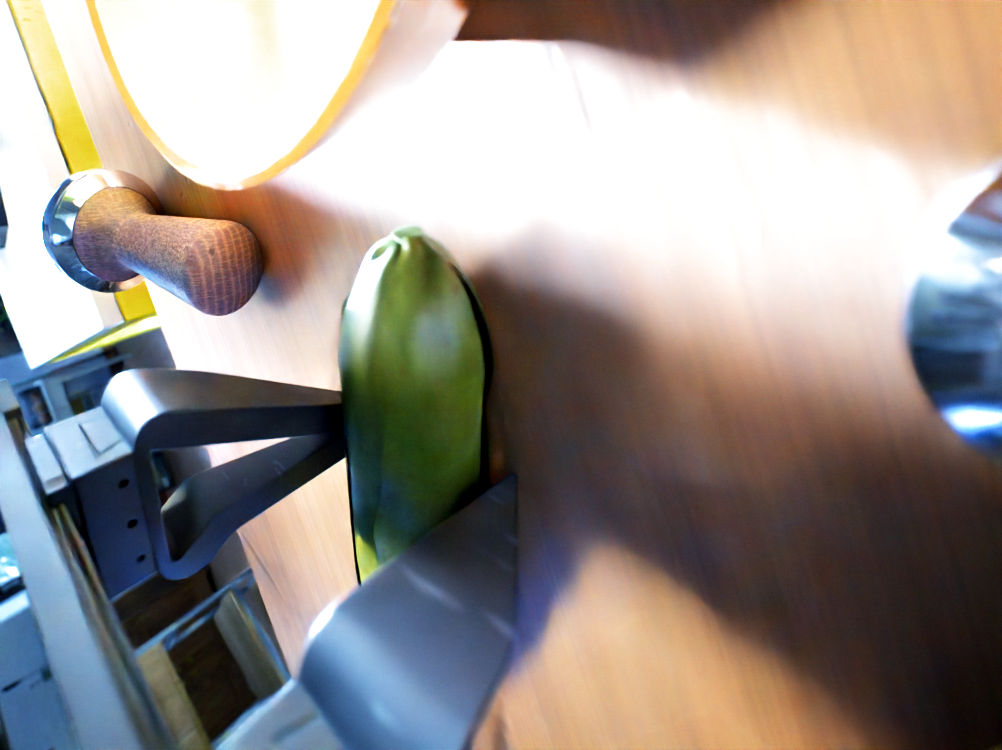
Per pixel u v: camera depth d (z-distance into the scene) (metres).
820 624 0.084
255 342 0.209
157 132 0.114
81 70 0.266
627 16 0.079
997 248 0.052
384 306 0.091
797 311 0.074
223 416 0.106
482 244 0.112
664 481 0.097
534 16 0.090
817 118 0.067
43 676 3.319
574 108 0.089
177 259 0.164
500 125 0.100
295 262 0.169
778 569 0.087
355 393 0.101
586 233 0.094
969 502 0.067
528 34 0.091
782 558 0.086
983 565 0.068
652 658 0.111
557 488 0.116
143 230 0.185
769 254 0.075
